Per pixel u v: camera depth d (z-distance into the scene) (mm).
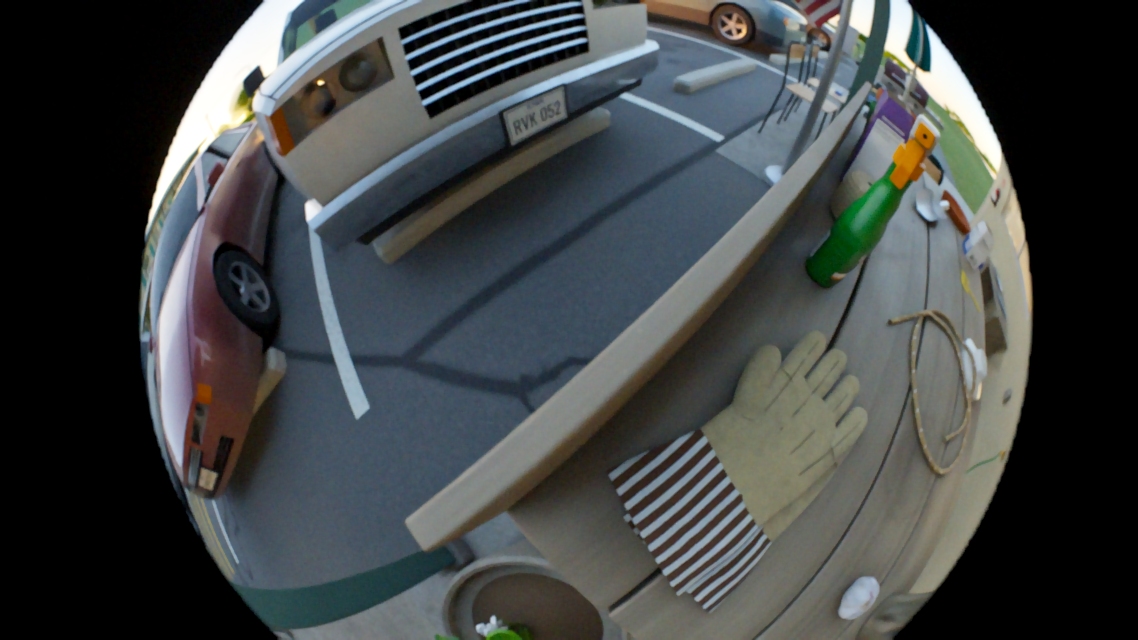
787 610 136
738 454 190
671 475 188
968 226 299
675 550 163
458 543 811
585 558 184
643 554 183
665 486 185
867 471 182
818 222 316
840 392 200
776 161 1663
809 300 268
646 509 179
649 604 161
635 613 158
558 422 122
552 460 136
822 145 210
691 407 233
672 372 247
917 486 153
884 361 228
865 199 187
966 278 257
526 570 520
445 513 105
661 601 162
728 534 164
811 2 618
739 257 153
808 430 191
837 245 226
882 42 368
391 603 684
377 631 580
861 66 561
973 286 249
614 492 207
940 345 220
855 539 152
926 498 139
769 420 198
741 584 159
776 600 144
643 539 169
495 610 466
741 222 165
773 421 198
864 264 291
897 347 232
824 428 188
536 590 496
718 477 186
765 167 1628
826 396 206
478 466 114
